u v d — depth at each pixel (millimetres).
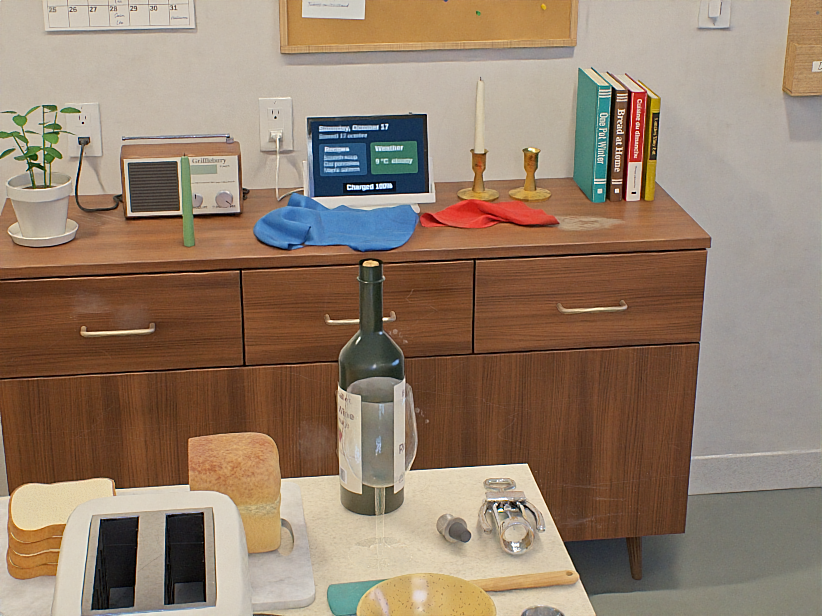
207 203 3076
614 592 3307
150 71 3159
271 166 3270
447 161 3322
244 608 1244
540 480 3145
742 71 3342
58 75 3136
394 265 2923
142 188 3045
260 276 2893
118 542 1380
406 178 3132
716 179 3428
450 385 3035
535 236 2993
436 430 3068
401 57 3222
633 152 3168
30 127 3167
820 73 3305
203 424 2990
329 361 2986
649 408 3118
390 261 2919
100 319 2879
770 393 3653
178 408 2970
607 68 3296
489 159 3334
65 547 1323
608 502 3187
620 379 3084
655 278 3011
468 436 3083
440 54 3232
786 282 3549
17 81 3129
